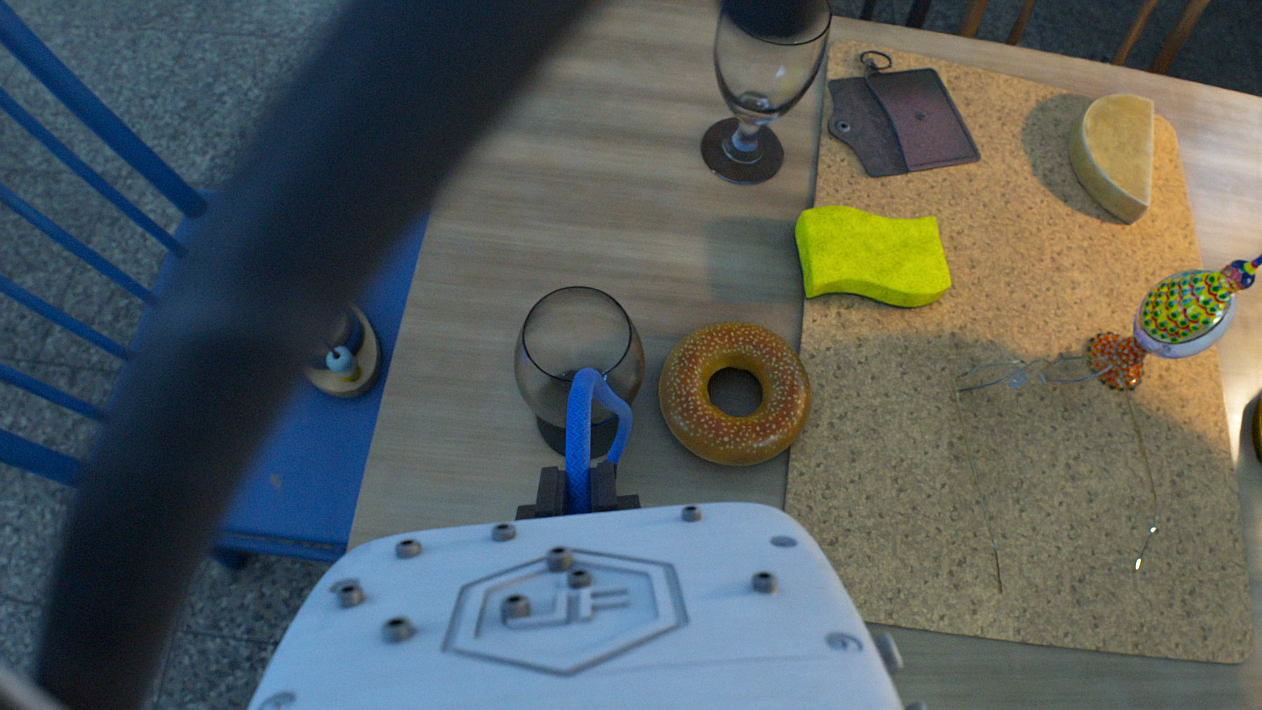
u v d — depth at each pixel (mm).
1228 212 663
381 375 794
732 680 100
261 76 1493
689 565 134
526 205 564
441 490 466
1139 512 519
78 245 673
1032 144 658
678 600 123
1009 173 639
